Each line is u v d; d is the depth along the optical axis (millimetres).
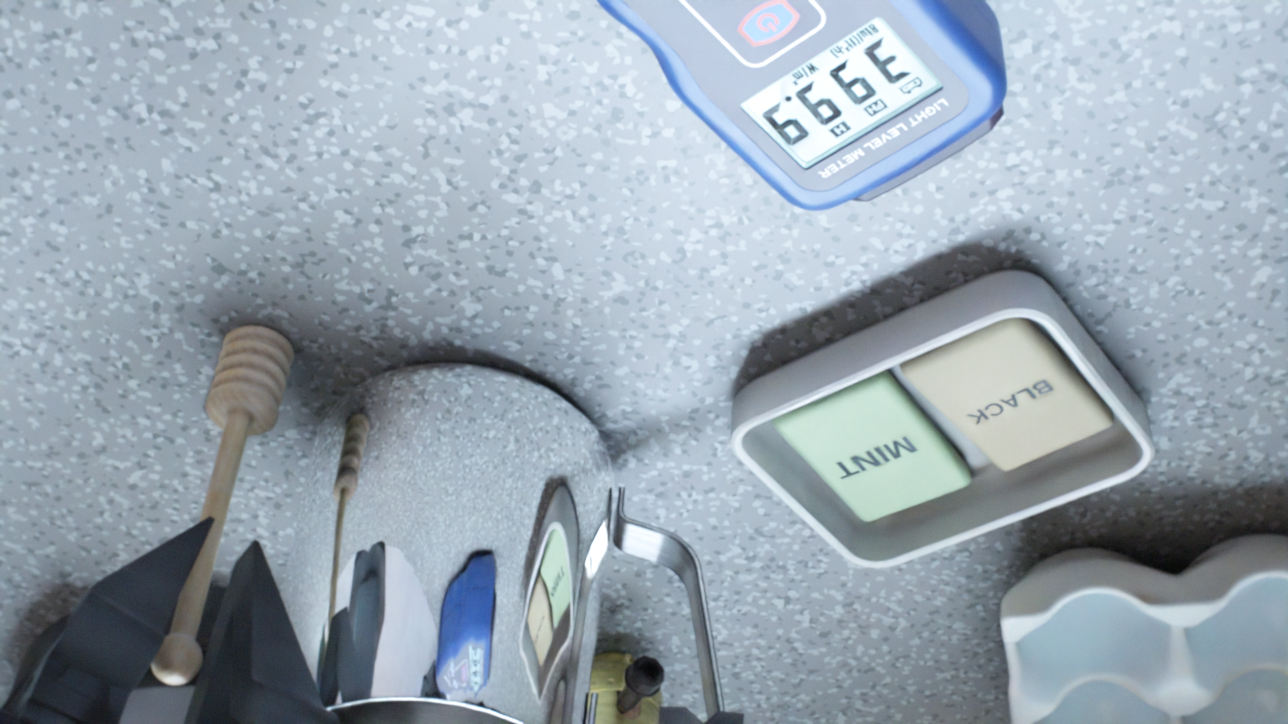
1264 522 535
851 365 469
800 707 627
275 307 487
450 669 432
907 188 442
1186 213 444
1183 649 537
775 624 589
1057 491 502
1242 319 471
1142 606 512
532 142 438
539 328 487
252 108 434
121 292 485
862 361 467
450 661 433
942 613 579
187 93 432
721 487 536
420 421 478
